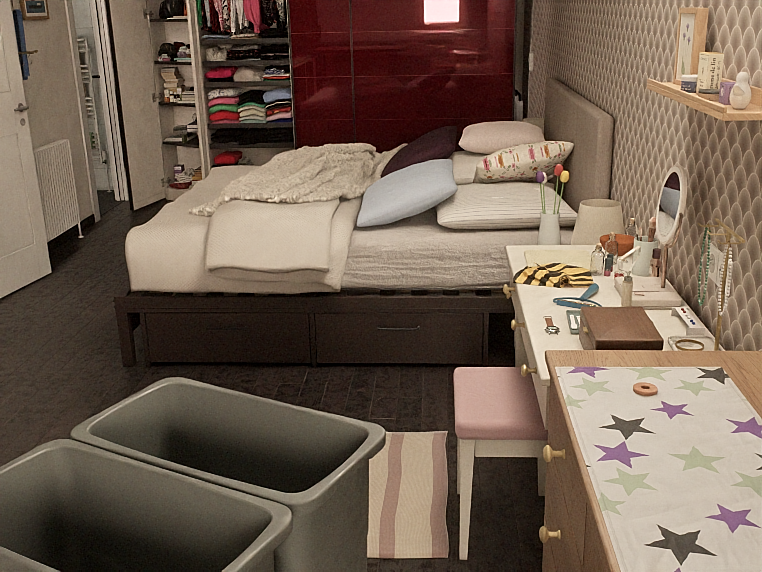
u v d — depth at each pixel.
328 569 1.381
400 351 3.824
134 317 3.988
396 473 2.981
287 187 4.002
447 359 3.820
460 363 3.823
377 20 6.514
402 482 2.924
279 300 3.781
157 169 7.167
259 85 6.817
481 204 3.762
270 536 1.178
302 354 3.861
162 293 3.902
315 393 3.618
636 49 3.033
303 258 3.556
